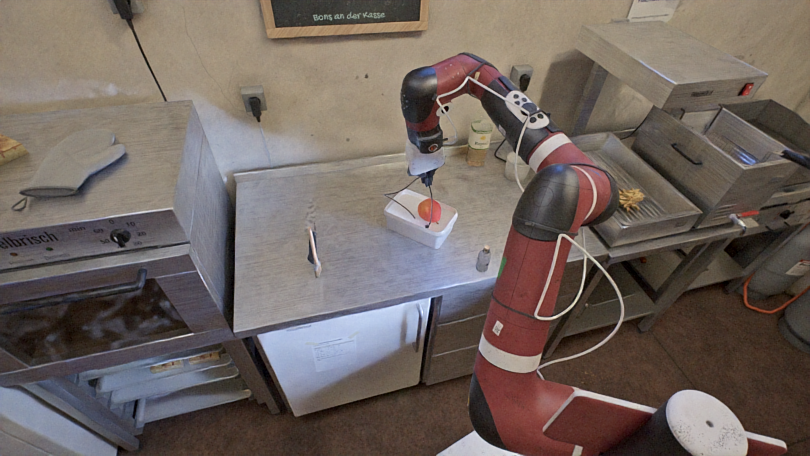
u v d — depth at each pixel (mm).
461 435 1733
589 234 1383
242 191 1447
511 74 1502
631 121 1881
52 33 1040
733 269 2237
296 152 1496
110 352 1087
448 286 1197
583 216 610
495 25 1362
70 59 1091
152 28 1093
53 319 979
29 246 833
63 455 1345
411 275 1218
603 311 1982
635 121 1888
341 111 1430
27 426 1173
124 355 1113
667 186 1476
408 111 874
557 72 1568
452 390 1869
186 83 1217
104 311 1008
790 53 1857
